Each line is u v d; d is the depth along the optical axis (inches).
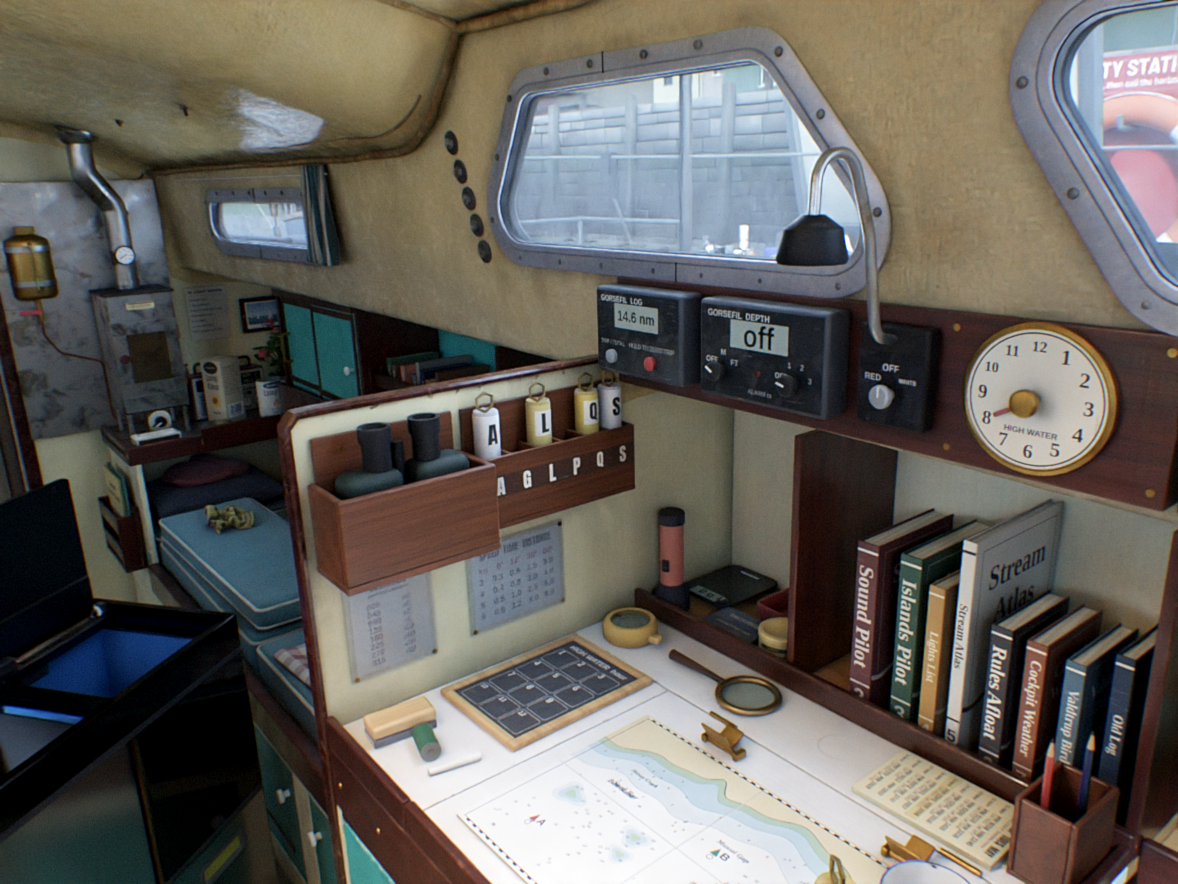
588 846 37.67
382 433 41.85
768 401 40.56
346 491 41.48
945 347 35.02
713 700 48.04
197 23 52.82
